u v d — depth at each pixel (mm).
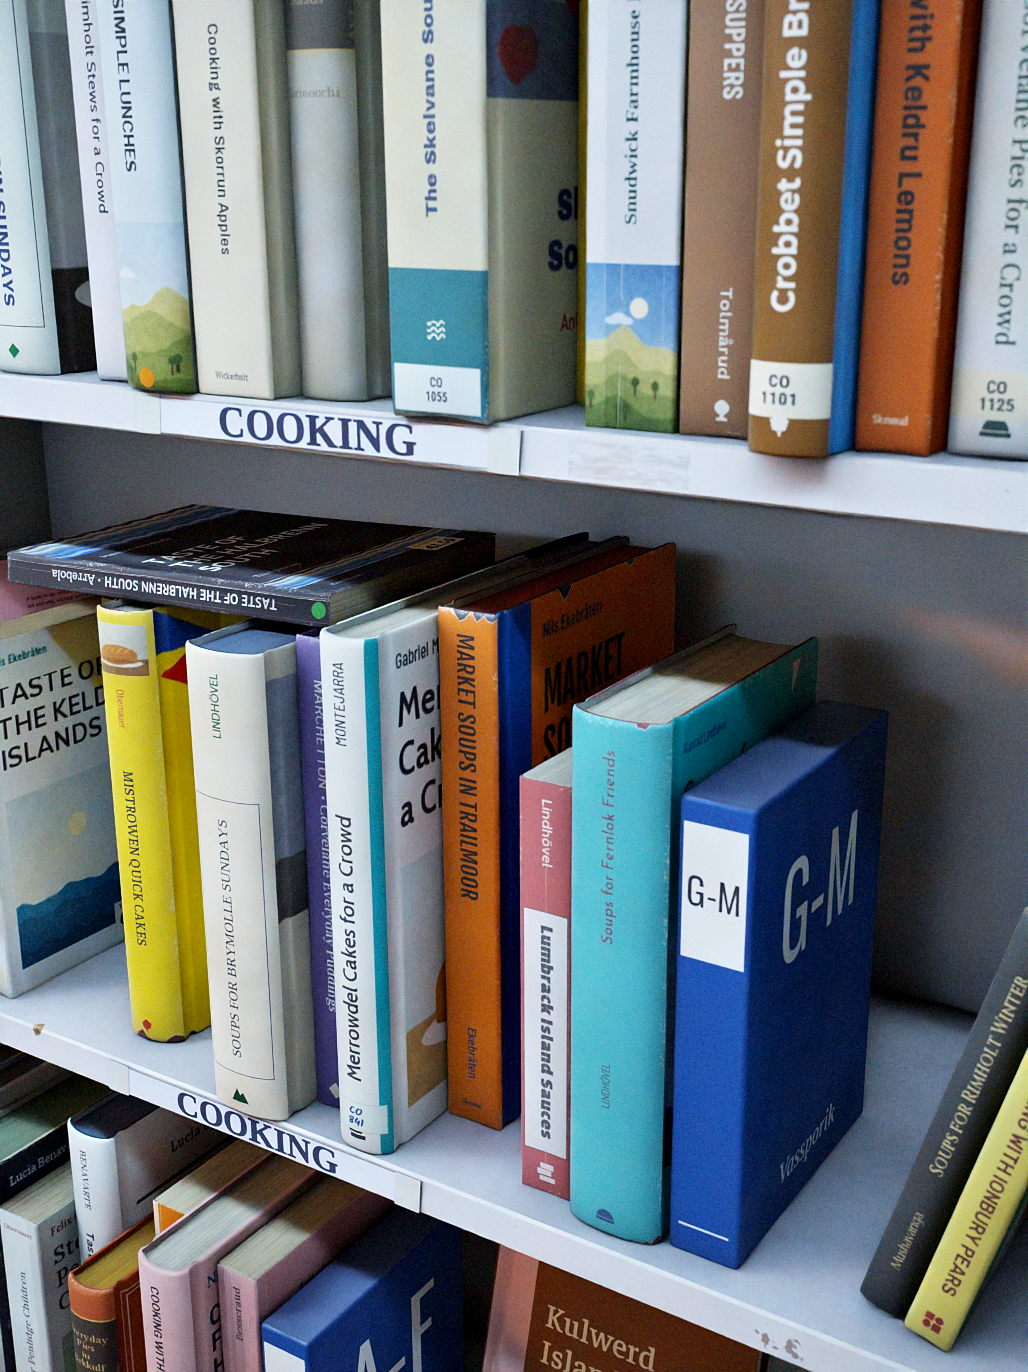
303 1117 732
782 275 485
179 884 776
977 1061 555
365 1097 695
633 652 752
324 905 706
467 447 577
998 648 765
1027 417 486
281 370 628
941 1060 775
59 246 689
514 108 548
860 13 469
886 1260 596
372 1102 695
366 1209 868
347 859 663
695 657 668
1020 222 472
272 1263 808
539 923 642
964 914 810
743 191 510
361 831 657
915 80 473
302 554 753
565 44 568
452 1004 714
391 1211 882
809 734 646
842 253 488
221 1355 827
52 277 687
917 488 493
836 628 807
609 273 543
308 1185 867
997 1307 611
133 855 764
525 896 642
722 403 532
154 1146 902
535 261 574
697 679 640
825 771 622
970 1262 571
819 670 818
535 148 562
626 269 539
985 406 491
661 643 774
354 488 949
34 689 814
